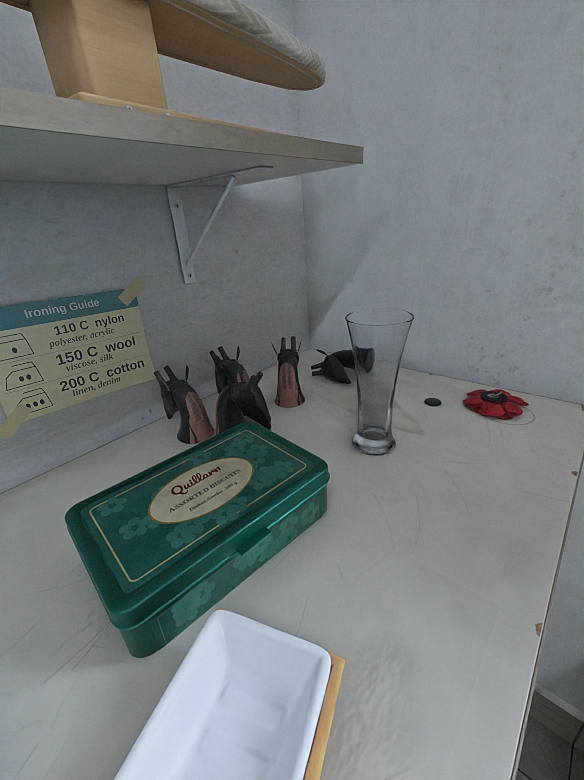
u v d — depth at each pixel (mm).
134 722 236
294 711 214
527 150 499
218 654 235
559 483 403
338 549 343
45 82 408
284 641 226
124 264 517
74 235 462
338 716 230
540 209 512
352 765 210
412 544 343
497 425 516
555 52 450
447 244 607
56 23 260
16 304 432
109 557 279
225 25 322
